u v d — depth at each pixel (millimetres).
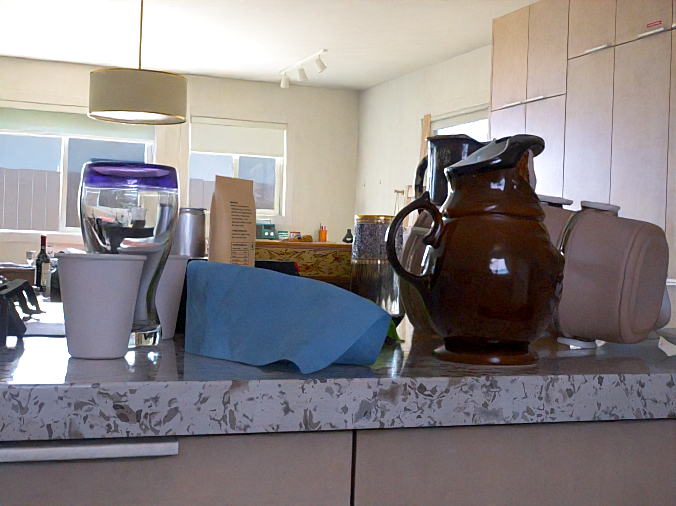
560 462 882
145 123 4989
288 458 788
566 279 1079
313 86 8513
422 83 7524
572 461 887
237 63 7580
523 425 868
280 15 5986
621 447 907
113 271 845
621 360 1002
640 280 1063
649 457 918
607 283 1055
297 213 8496
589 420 897
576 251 1075
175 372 783
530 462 871
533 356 922
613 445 903
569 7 4677
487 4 5557
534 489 873
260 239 8236
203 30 6471
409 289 1155
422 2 5563
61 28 6556
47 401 697
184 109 4732
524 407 840
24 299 1338
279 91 8427
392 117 8020
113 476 738
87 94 7840
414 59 7189
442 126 7301
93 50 7263
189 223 1443
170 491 753
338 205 8635
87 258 836
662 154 4027
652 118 4093
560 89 4722
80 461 729
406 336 1207
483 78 6655
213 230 1054
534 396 844
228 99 8263
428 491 834
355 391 783
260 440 779
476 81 6743
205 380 742
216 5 5794
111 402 713
